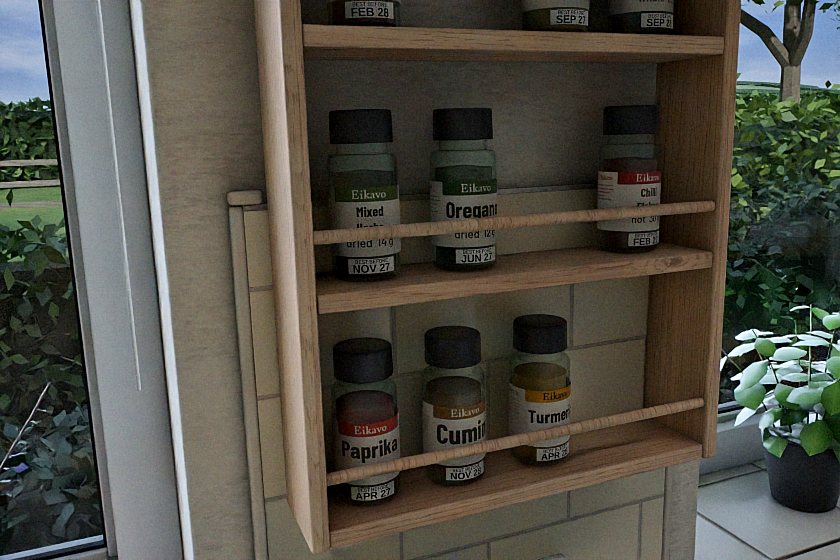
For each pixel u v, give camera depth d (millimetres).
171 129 451
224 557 512
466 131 461
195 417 488
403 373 531
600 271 496
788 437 811
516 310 559
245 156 471
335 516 470
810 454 768
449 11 507
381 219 445
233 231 465
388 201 447
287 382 466
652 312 600
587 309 584
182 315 473
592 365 596
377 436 469
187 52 447
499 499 496
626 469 535
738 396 816
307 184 407
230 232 468
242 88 463
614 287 590
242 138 468
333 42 401
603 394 605
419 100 509
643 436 578
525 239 551
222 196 470
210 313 480
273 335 489
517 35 442
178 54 445
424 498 490
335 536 454
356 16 421
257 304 481
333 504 485
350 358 461
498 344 558
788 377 811
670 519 656
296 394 443
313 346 425
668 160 565
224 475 502
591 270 493
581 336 586
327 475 447
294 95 396
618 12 504
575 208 563
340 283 454
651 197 520
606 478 529
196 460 493
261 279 480
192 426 488
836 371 743
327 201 487
